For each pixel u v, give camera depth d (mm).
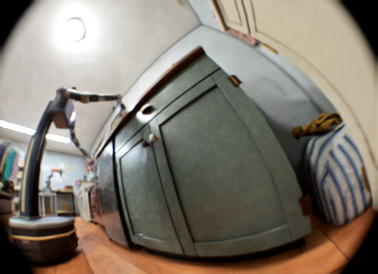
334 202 102
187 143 355
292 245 140
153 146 433
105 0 510
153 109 490
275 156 203
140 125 523
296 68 423
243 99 274
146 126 490
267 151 216
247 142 255
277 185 185
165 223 320
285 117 533
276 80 591
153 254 377
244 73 745
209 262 252
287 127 517
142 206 411
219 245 211
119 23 879
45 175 1728
